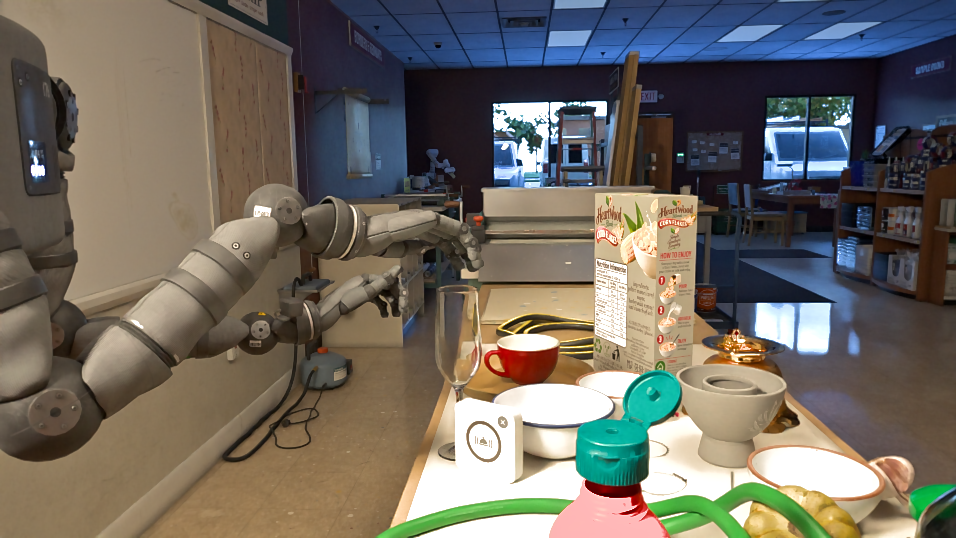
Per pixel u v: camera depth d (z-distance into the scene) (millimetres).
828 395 3610
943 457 2836
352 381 3968
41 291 521
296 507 2495
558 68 12047
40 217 658
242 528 2354
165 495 2477
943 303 5811
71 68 1995
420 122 12357
